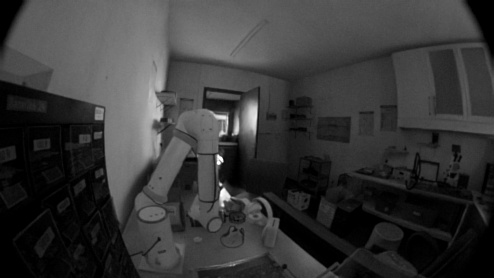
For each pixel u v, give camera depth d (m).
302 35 1.748
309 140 3.372
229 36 1.959
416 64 0.978
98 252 0.129
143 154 1.172
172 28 1.635
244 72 3.424
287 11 1.305
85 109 0.148
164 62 1.913
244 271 0.330
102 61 0.358
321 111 3.044
